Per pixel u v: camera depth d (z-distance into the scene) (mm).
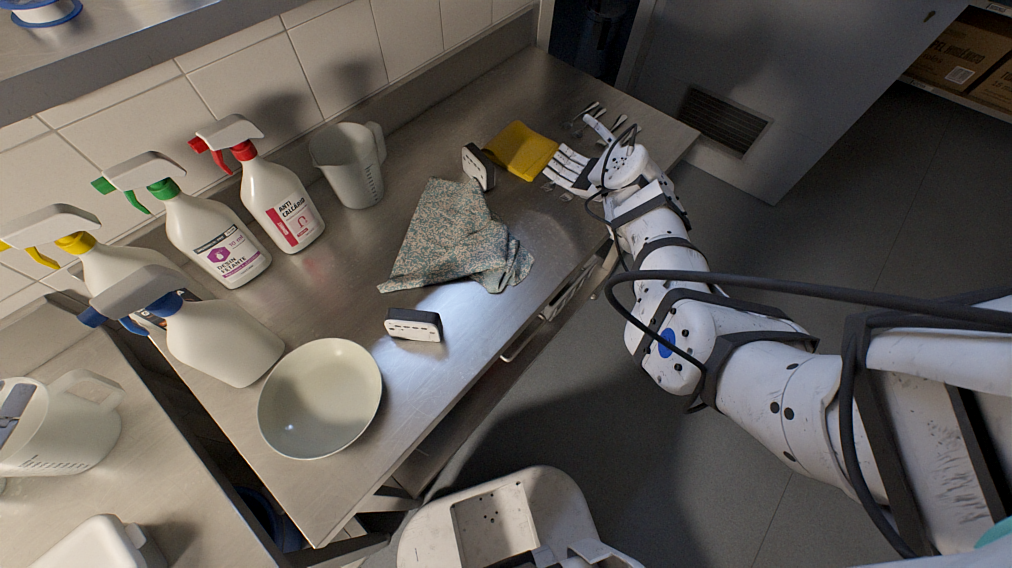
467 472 1418
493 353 703
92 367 685
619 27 2380
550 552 767
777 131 1850
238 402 645
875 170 2279
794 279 1886
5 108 331
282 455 609
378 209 856
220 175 742
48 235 487
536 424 1509
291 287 754
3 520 573
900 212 2124
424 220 843
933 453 181
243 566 556
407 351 699
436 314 658
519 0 1078
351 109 865
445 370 684
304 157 831
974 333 151
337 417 635
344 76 814
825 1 1464
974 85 2418
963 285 1904
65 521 575
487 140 978
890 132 2452
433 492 1383
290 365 657
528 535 1146
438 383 673
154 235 696
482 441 1472
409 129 987
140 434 635
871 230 2055
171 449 626
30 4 349
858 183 2222
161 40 378
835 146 2371
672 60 1932
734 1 1629
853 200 2156
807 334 354
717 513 1385
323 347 673
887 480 200
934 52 2371
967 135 2462
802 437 247
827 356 267
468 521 1157
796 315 1789
